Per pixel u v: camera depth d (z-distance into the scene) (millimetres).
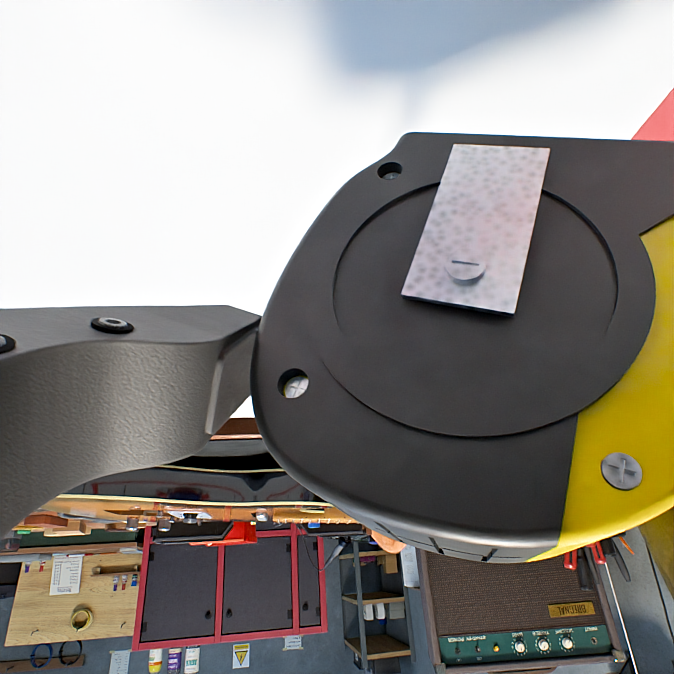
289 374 75
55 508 612
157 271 230
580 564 1139
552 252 74
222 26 128
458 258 73
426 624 1308
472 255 73
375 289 78
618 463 57
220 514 673
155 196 184
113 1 120
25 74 136
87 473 64
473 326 70
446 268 73
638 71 150
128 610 2415
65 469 61
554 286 71
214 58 136
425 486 60
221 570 2182
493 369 66
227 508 602
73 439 60
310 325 77
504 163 83
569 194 78
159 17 125
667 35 140
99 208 188
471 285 72
